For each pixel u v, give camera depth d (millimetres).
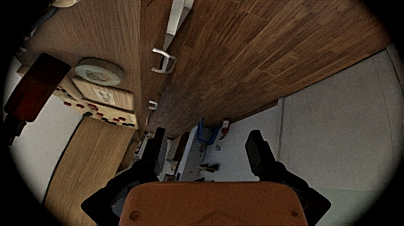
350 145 920
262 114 1982
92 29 225
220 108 2375
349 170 862
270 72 1397
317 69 1236
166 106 2748
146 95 608
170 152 5052
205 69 1540
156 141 140
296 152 1294
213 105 2320
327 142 1076
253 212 86
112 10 186
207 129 3513
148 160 127
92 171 869
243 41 1134
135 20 198
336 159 966
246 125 2238
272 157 143
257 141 149
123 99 461
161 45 472
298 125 1394
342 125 1021
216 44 1212
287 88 1571
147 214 82
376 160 747
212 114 2685
